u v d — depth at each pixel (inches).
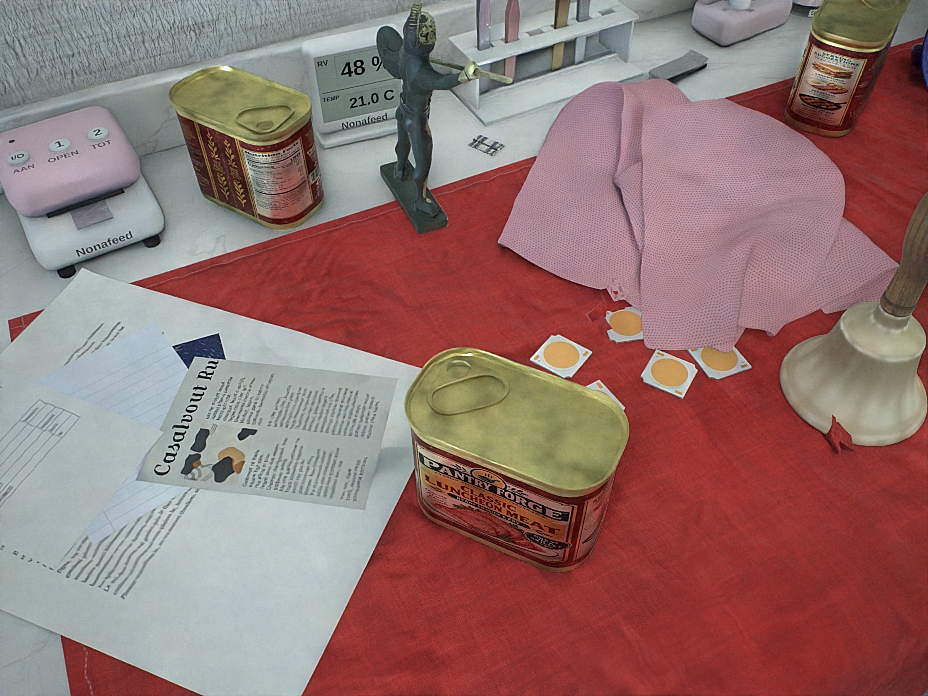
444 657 15.19
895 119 26.52
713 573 16.16
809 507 17.10
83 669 15.20
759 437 18.37
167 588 16.19
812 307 20.87
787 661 14.91
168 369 19.89
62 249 21.67
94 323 21.01
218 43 25.04
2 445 18.49
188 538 16.91
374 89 25.33
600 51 29.39
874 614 15.72
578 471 14.14
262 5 24.85
